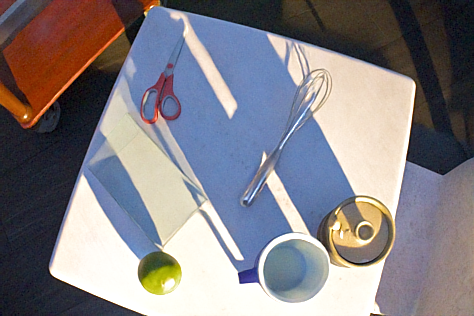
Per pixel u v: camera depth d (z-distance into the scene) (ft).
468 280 2.477
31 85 4.297
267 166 2.220
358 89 2.438
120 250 2.172
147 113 2.391
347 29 5.430
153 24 2.564
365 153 2.326
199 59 2.489
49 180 4.833
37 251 4.582
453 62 5.322
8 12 3.295
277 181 2.281
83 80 5.211
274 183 2.278
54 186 4.813
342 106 2.406
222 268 2.150
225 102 2.409
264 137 2.351
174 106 2.403
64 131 5.012
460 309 2.398
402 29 5.454
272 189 2.269
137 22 5.454
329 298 2.101
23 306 4.380
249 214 2.231
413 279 3.143
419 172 3.374
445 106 5.124
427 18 5.529
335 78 2.457
